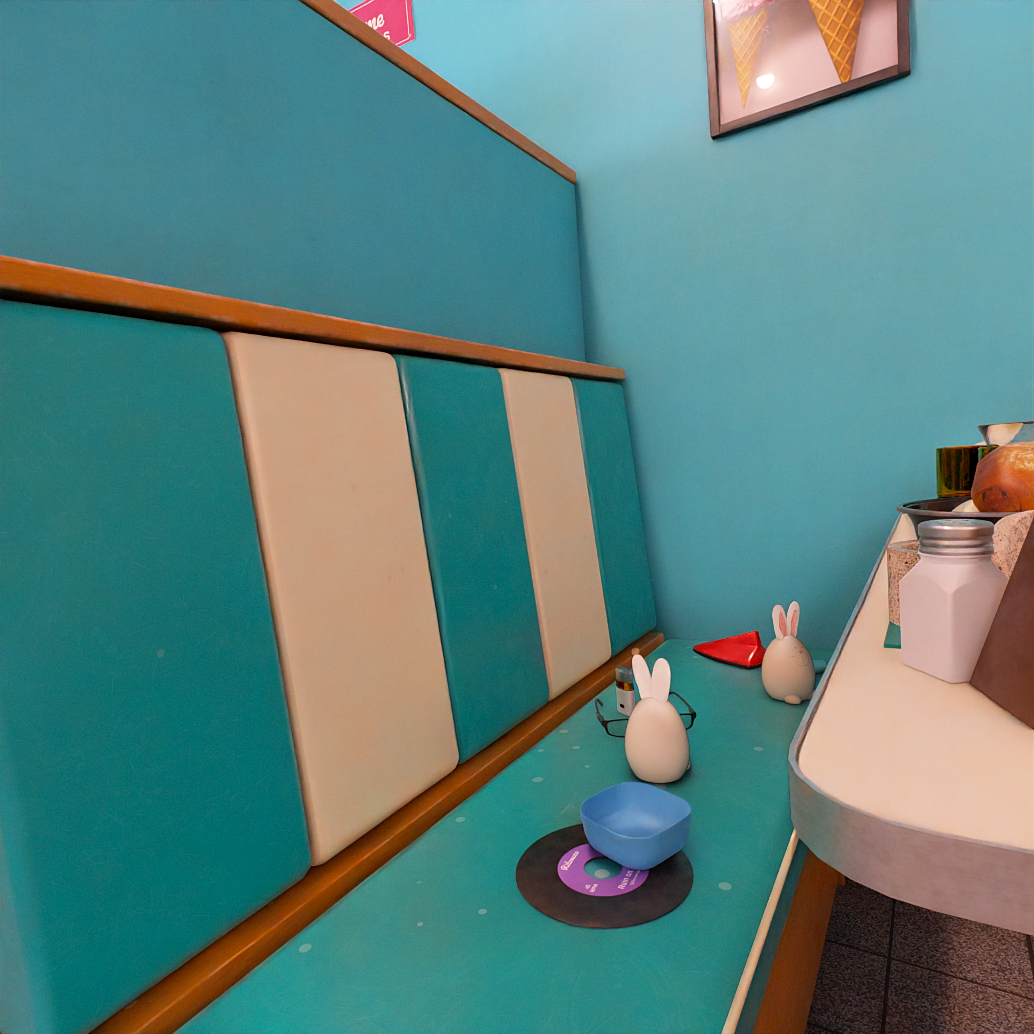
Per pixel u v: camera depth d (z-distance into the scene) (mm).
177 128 744
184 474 625
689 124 1424
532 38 1577
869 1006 1121
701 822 772
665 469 1533
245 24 821
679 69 1422
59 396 545
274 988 574
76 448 551
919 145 1230
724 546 1486
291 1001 559
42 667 515
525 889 673
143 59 715
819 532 1386
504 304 1295
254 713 660
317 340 811
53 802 513
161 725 584
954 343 1237
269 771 667
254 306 708
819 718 390
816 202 1322
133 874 554
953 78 1196
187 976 590
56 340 548
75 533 544
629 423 1564
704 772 888
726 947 582
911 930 1281
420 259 1087
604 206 1536
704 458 1486
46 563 525
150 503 596
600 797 756
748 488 1446
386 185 1023
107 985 531
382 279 1012
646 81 1458
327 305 920
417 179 1084
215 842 614
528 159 1381
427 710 868
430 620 891
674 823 684
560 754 972
